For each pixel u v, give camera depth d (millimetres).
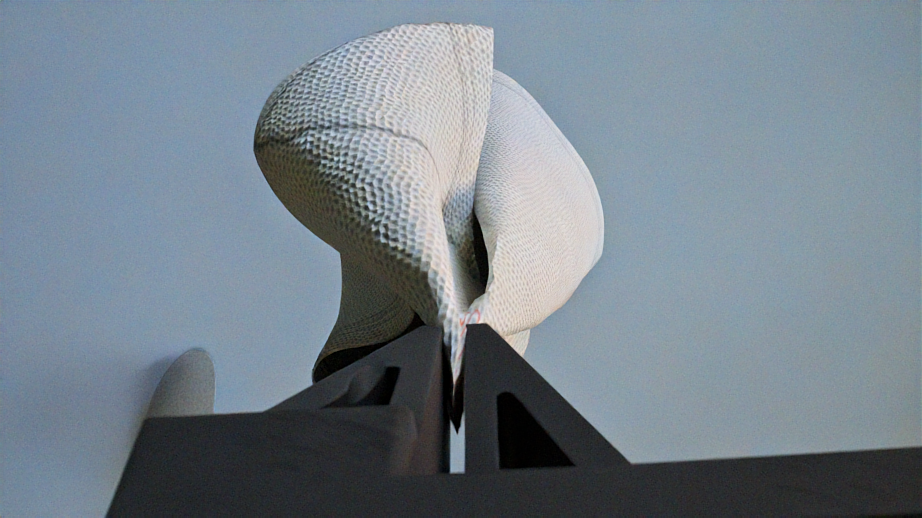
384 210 143
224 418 79
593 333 578
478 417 107
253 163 566
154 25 554
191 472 74
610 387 584
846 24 544
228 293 580
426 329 122
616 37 549
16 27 556
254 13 552
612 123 557
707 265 570
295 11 551
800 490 67
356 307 289
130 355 588
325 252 574
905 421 583
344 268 320
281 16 551
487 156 234
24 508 608
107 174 570
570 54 551
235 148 565
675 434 588
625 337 578
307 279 577
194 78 559
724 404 584
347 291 310
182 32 554
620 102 555
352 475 72
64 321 586
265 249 575
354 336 263
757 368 580
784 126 555
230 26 553
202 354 579
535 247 190
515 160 236
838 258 567
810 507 65
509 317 153
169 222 574
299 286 578
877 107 551
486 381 113
